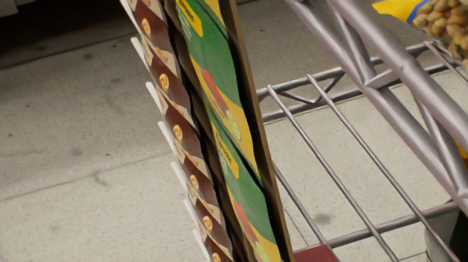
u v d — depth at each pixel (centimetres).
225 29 40.1
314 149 65.1
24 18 172.3
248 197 48.5
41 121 150.9
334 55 30.5
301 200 132.7
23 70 161.1
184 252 128.1
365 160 137.0
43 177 141.6
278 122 144.8
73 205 136.7
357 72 29.2
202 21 43.4
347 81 150.1
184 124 58.8
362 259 124.0
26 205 137.7
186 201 77.9
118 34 165.6
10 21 172.0
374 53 154.4
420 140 27.0
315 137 141.6
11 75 160.4
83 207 136.2
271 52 157.4
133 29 166.2
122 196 137.0
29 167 143.5
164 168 140.2
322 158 64.4
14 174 142.7
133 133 146.5
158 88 61.8
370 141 139.7
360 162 136.8
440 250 79.2
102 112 150.9
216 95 46.3
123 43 163.6
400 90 147.2
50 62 161.9
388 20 160.3
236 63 42.9
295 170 137.0
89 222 133.9
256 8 166.9
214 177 62.3
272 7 166.6
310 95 148.6
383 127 141.6
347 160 137.4
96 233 132.3
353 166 136.4
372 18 27.4
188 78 57.3
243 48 41.0
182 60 56.8
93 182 139.7
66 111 152.1
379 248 125.0
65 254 130.1
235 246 67.0
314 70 152.9
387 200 131.0
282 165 138.1
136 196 136.7
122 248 129.8
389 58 26.2
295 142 141.3
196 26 44.2
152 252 128.7
